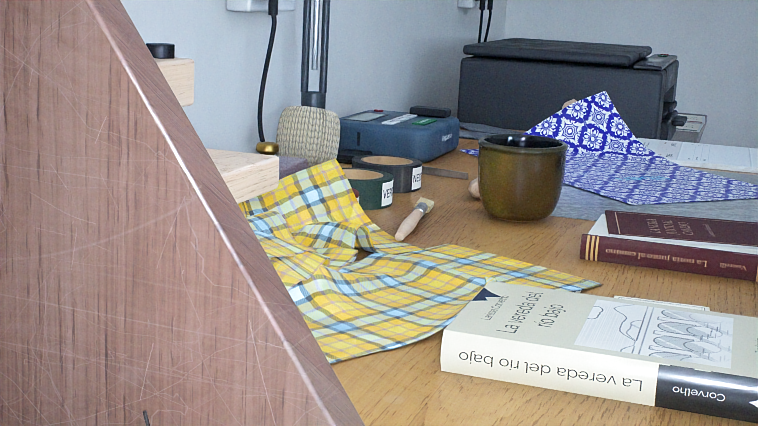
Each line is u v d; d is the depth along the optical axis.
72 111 0.397
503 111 1.820
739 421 0.587
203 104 1.215
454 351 0.632
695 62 2.542
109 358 0.411
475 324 0.650
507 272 0.864
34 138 0.405
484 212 1.104
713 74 2.534
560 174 1.056
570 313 0.682
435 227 1.024
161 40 1.112
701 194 1.257
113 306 0.407
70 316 0.414
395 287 0.805
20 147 0.408
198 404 0.402
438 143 1.417
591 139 1.527
